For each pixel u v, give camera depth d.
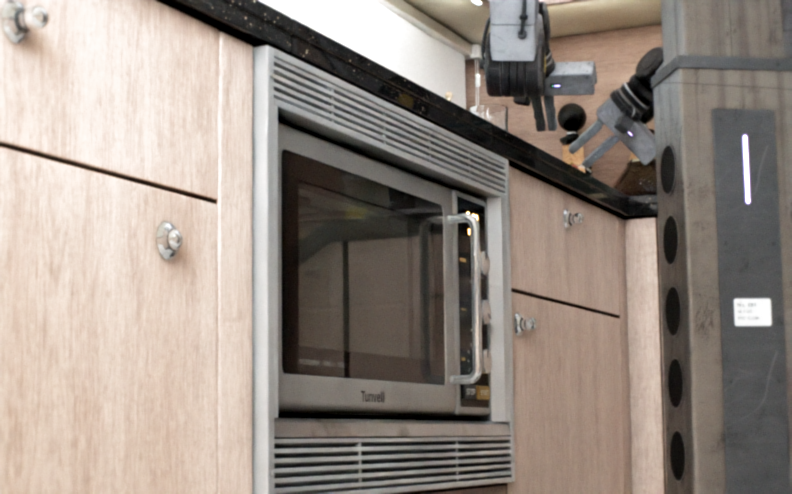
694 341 1.682
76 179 1.166
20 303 1.092
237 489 1.360
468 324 1.913
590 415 2.377
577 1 3.085
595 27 3.354
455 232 1.897
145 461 1.227
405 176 1.761
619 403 2.536
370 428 1.601
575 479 2.285
